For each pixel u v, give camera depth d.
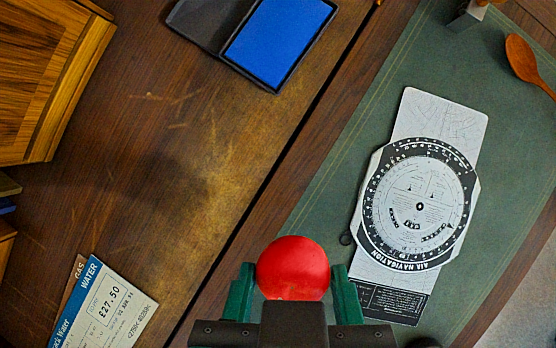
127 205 0.350
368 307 0.353
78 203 0.352
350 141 0.337
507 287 0.352
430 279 0.348
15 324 0.374
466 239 0.346
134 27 0.330
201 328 0.170
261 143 0.340
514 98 0.328
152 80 0.336
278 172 0.342
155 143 0.342
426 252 0.344
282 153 0.363
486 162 0.337
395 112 0.333
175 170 0.345
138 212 0.351
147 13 0.328
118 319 0.361
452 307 0.355
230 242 0.375
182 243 0.353
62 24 0.252
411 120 0.331
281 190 0.344
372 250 0.344
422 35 0.324
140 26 0.330
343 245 0.345
